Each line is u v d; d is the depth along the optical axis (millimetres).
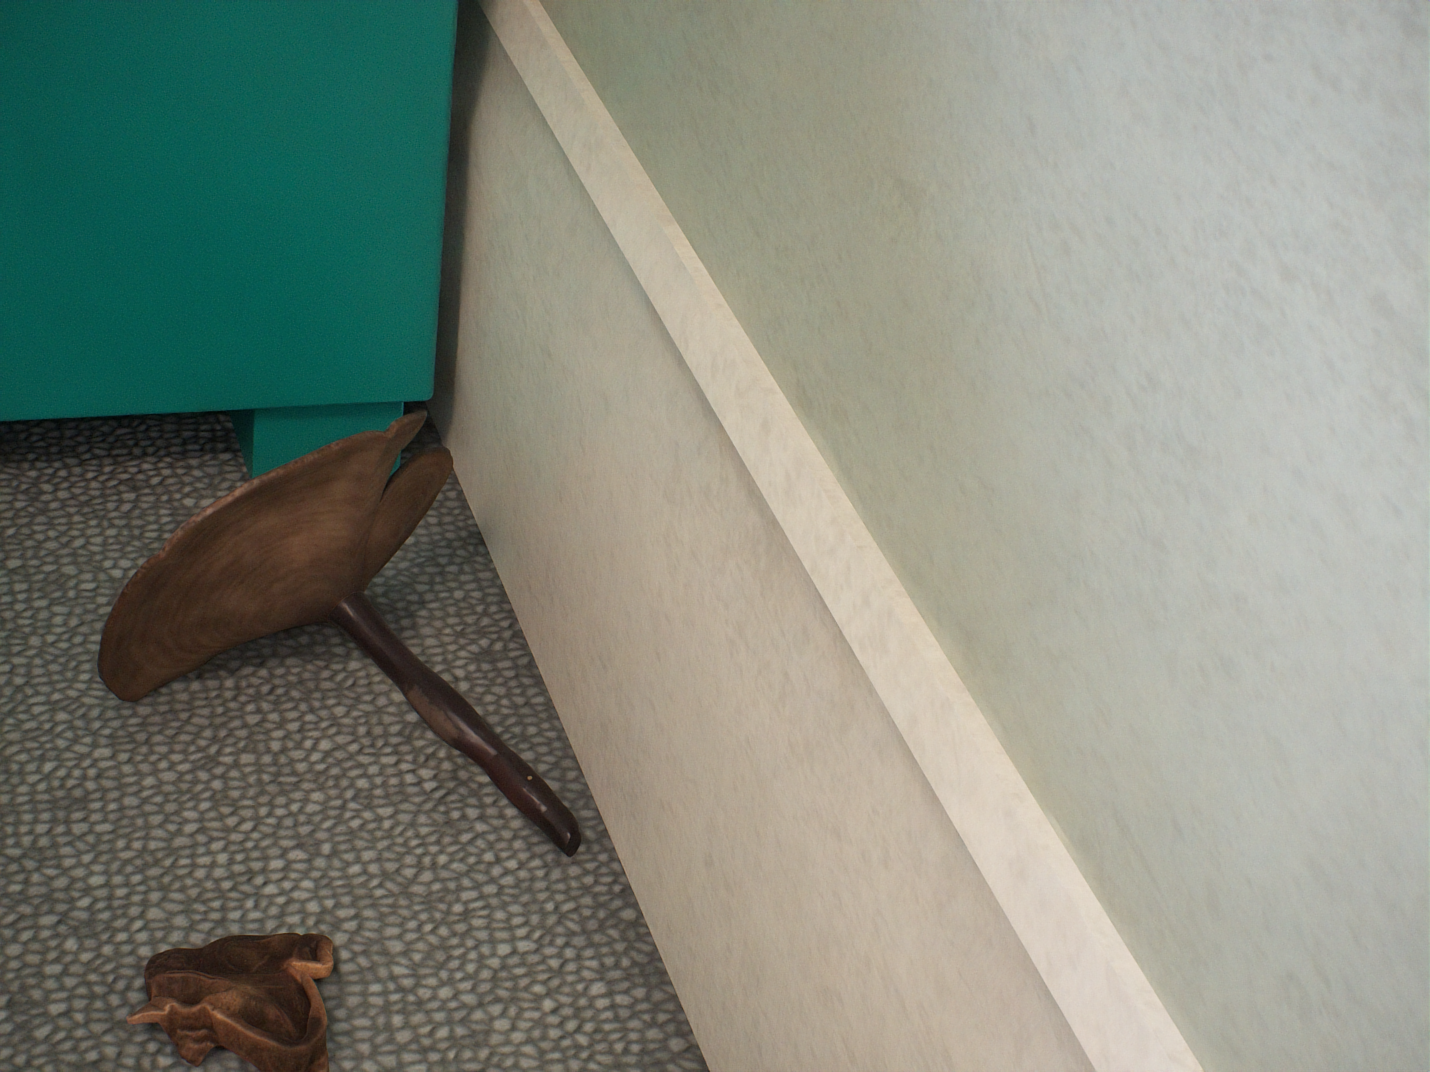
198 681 1102
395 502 1102
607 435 1018
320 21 1115
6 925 975
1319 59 589
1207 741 653
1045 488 728
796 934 859
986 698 772
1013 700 755
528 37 1137
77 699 1084
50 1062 923
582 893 1020
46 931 975
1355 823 594
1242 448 630
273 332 1176
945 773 768
